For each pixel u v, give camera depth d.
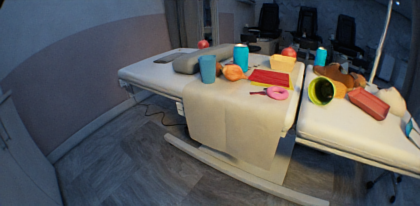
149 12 1.392
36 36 0.388
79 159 0.877
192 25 1.595
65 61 0.769
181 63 0.606
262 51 3.046
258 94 0.465
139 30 1.384
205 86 0.525
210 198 0.745
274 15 3.297
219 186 0.812
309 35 3.088
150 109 1.547
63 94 0.829
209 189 0.795
